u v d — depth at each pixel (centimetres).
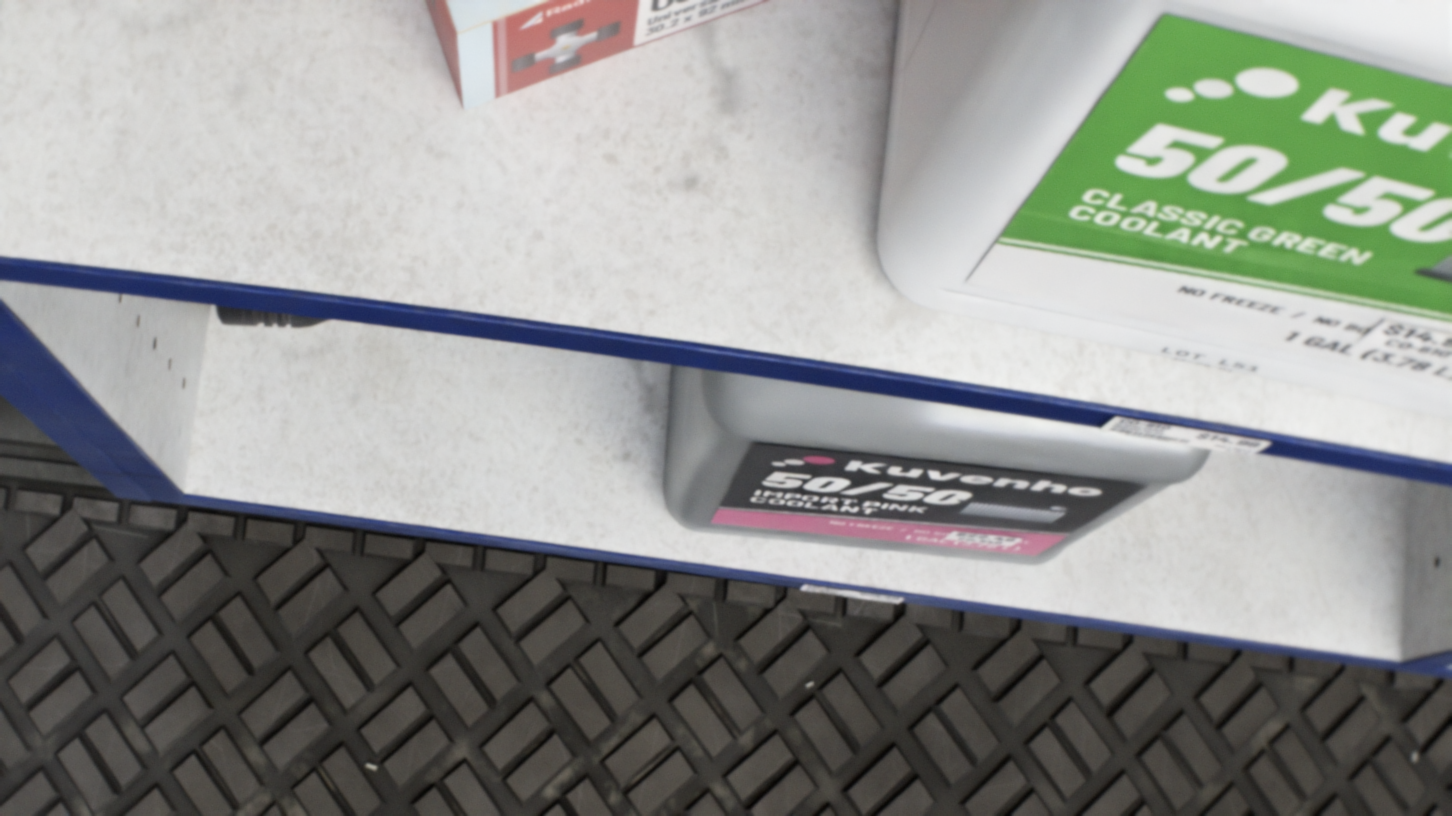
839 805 92.3
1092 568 81.5
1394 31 28.1
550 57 47.1
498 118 48.5
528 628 93.4
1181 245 39.5
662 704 93.0
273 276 48.0
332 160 48.4
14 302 53.9
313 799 92.0
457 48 44.5
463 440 82.2
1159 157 35.2
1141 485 63.3
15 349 57.8
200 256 48.1
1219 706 92.5
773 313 47.9
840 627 93.4
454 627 93.5
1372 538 81.6
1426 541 79.5
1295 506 81.8
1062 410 48.1
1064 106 34.2
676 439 75.9
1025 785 92.2
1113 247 40.5
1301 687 93.0
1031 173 37.6
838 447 62.4
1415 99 30.2
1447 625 76.5
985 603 81.3
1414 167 32.8
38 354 58.1
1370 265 38.0
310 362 82.7
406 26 48.9
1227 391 47.6
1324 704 92.5
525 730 92.5
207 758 92.5
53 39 48.9
